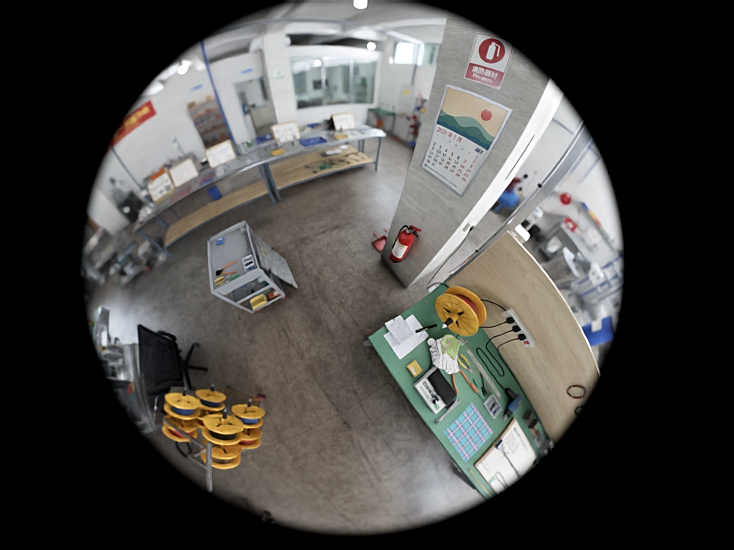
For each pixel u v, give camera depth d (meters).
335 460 1.007
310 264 2.096
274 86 2.737
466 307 0.725
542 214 2.325
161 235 2.334
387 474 0.921
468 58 0.348
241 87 4.123
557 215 2.018
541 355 0.559
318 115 4.123
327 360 1.526
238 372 1.380
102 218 1.779
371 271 2.073
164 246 1.949
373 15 1.354
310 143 2.274
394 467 0.962
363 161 3.192
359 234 2.385
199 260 2.063
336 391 1.374
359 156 3.324
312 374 1.447
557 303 0.450
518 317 0.668
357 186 3.034
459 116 0.590
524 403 0.642
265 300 1.628
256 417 0.945
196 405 0.749
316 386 1.389
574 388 0.332
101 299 1.406
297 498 0.718
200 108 3.792
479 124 0.535
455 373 0.815
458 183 0.817
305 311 1.779
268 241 2.273
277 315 1.737
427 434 1.134
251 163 1.951
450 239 1.102
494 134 0.505
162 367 0.794
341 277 2.015
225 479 0.685
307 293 1.891
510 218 0.829
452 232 1.029
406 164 3.684
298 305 1.811
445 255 1.669
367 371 1.482
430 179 0.978
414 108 3.389
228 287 1.147
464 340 0.919
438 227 1.121
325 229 2.416
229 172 1.848
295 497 0.722
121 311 1.431
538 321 0.559
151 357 0.724
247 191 2.588
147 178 2.359
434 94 0.613
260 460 0.920
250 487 0.703
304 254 2.173
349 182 3.101
